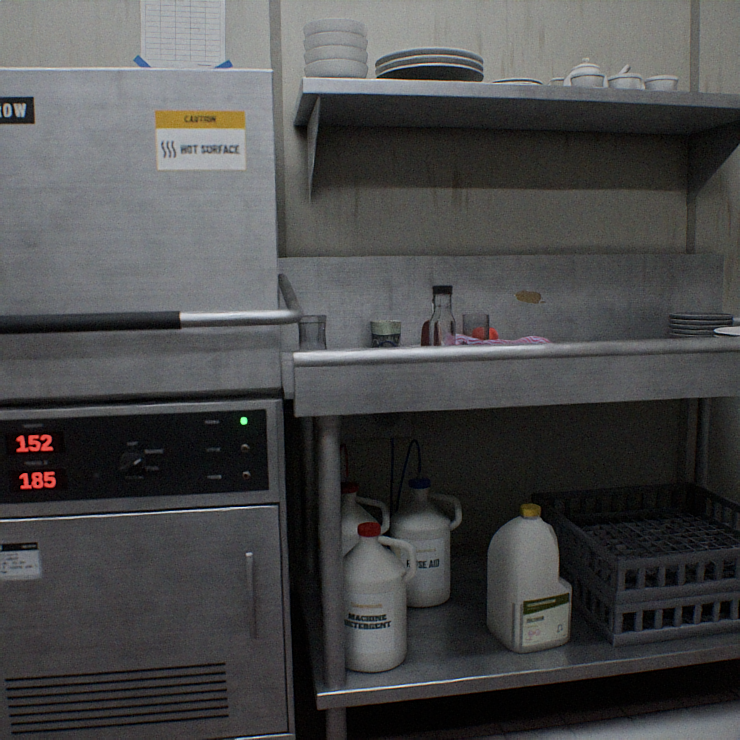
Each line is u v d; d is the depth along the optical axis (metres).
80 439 1.257
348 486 1.757
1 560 1.263
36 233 1.203
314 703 1.820
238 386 1.291
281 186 1.950
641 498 2.249
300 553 2.096
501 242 2.070
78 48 1.824
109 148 1.204
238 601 1.343
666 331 2.132
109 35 1.832
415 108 1.751
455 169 2.021
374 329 1.885
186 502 1.303
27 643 1.290
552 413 2.163
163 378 1.268
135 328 1.182
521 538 1.545
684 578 1.640
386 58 1.726
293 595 2.109
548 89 1.668
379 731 1.701
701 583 1.574
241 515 1.322
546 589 1.539
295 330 1.957
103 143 1.201
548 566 1.535
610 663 1.506
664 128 2.009
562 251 2.102
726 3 2.084
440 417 2.109
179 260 1.246
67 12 1.808
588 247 2.113
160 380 1.268
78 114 1.189
